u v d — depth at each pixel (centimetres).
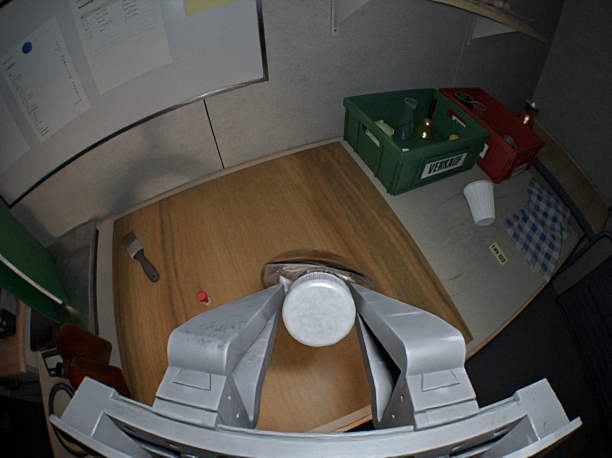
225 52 53.8
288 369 50.8
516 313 54.3
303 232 69.2
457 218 71.4
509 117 82.8
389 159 68.6
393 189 73.0
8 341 37.9
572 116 91.2
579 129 89.7
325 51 65.0
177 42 45.8
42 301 44.0
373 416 9.1
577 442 67.6
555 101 99.4
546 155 93.7
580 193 80.2
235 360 7.3
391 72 78.3
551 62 86.6
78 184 60.3
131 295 59.0
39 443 68.0
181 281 61.7
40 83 30.4
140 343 52.1
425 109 91.1
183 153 73.8
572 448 66.6
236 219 71.8
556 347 117.3
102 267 63.4
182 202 75.7
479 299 57.6
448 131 86.8
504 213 72.5
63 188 57.5
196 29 45.3
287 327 11.7
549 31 69.6
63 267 56.2
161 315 56.5
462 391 5.6
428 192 76.8
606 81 54.6
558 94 94.4
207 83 58.8
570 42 64.2
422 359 6.4
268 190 77.2
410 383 6.2
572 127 94.8
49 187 53.6
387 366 9.9
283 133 84.4
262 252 66.2
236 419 6.9
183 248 66.9
